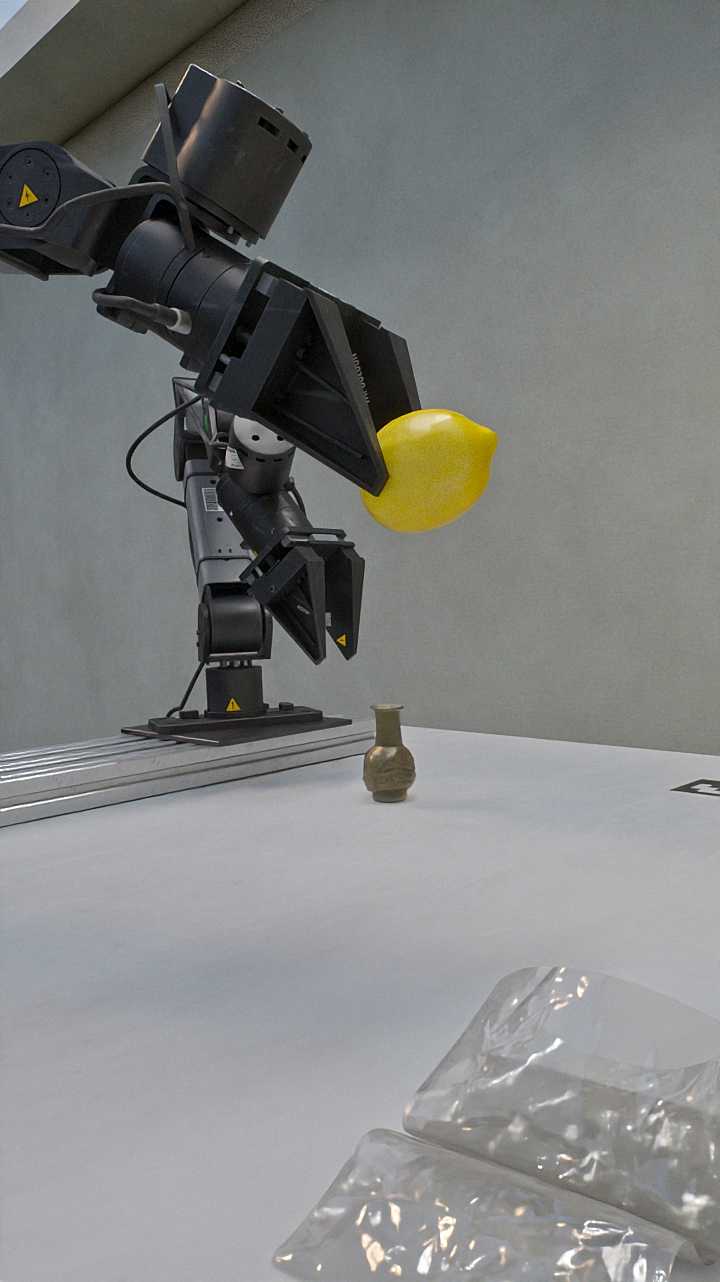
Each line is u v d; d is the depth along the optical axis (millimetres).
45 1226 296
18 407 3843
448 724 2304
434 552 2301
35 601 3844
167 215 538
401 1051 400
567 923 544
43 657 3825
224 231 524
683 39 1779
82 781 886
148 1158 330
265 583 886
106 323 3316
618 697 1966
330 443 473
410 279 2300
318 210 2515
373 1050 402
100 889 643
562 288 2000
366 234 2396
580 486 1999
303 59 2520
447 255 2214
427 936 532
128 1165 327
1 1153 337
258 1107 361
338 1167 321
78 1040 422
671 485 1853
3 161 536
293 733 1045
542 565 2080
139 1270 275
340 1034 418
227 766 1003
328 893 616
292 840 753
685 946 503
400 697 2414
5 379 3911
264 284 466
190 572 3046
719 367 1770
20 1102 371
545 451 2055
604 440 1951
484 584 2198
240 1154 331
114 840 775
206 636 1057
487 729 2219
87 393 3441
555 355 2022
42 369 3675
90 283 3377
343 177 2441
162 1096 371
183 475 1204
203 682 3033
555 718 2081
